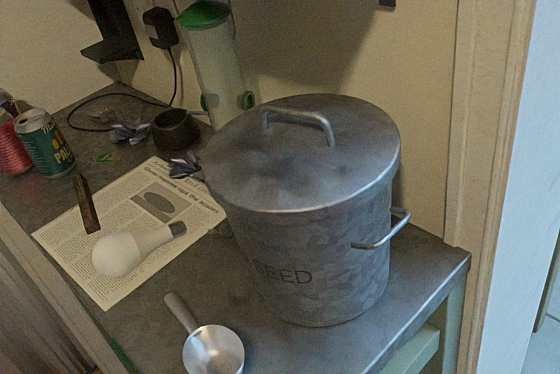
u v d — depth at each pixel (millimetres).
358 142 460
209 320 581
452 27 461
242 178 451
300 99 546
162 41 824
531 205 594
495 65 437
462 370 756
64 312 1299
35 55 1028
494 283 612
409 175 618
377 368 516
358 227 455
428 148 569
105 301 631
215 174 468
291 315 541
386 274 556
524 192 553
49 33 1031
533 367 1379
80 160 910
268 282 516
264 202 425
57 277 1242
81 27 1071
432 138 556
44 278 1225
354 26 549
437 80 507
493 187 510
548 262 793
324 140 467
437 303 571
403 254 607
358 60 573
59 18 1034
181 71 924
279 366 520
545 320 1481
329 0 555
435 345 661
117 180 838
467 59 447
